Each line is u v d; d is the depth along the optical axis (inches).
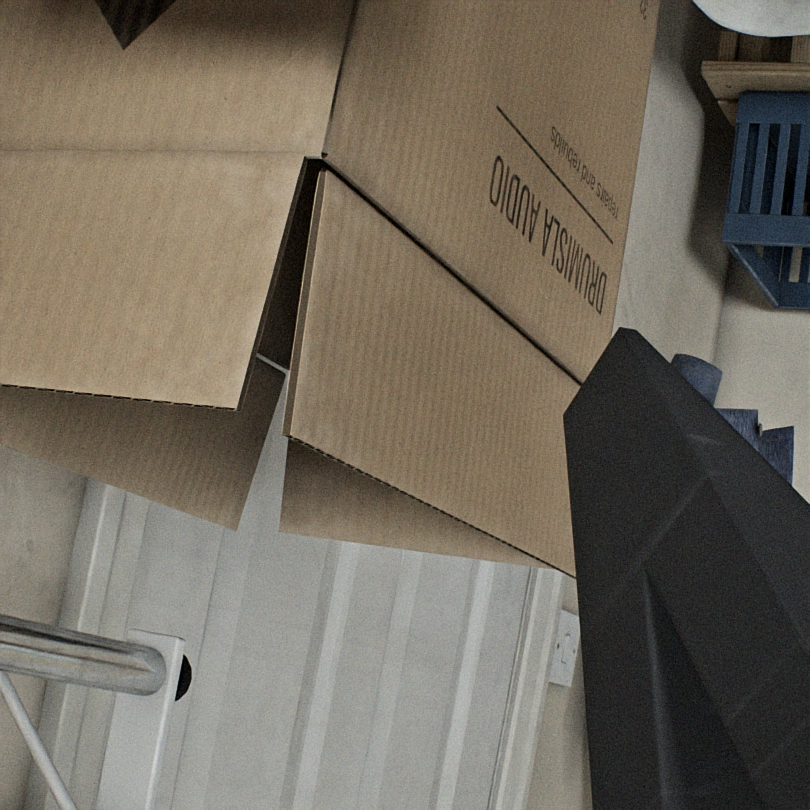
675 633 4.46
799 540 4.15
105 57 22.17
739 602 4.05
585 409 4.92
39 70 22.60
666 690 4.38
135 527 43.10
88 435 28.59
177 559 45.91
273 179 20.49
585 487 4.86
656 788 4.28
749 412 79.04
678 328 88.87
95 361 20.54
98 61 22.20
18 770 39.84
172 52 21.71
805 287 92.18
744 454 4.42
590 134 29.44
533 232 27.23
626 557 4.59
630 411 4.67
